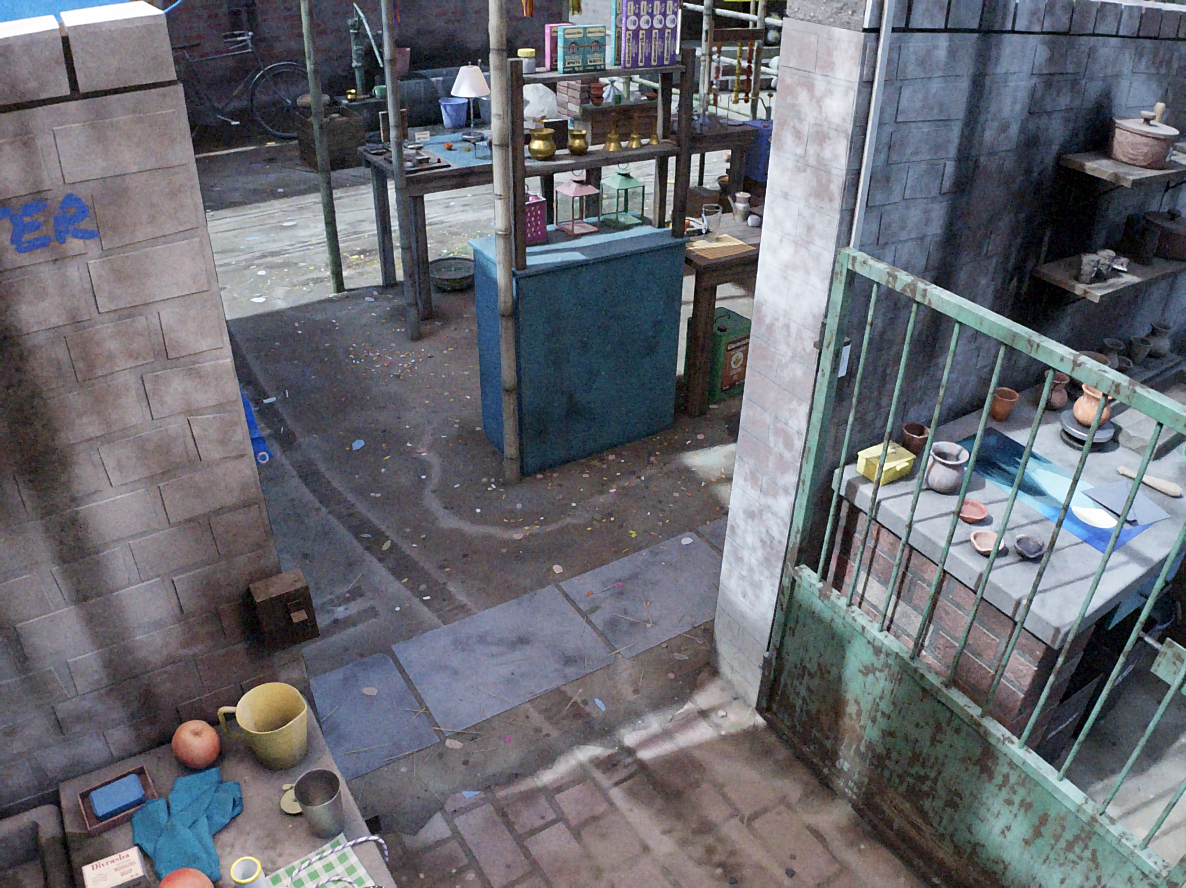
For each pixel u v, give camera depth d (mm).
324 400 4059
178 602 1362
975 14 1715
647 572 3101
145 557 1292
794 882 2112
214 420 1254
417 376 4270
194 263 1134
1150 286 2788
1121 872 1530
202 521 1321
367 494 3451
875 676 2033
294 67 7944
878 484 1859
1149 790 2302
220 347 1209
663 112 3275
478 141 4923
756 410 2192
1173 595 2725
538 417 3467
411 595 2973
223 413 1259
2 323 1027
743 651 2551
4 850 1292
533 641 2806
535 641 2806
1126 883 1523
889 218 1862
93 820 1317
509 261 3041
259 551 1399
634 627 2869
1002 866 1813
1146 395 1272
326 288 5167
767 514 2271
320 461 3634
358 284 5223
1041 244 2256
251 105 7964
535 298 3194
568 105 8800
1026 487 2102
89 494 1199
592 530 3298
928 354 2195
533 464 3569
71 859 1258
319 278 5291
